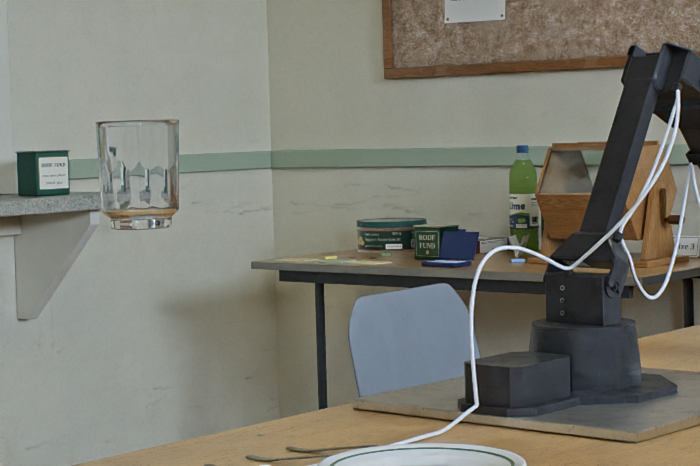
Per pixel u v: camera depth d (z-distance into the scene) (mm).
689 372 2152
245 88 5267
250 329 5303
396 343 2895
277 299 5386
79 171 4733
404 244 4750
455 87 4885
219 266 5192
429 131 4956
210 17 5144
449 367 2999
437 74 4894
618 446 1747
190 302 5100
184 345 5084
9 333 4578
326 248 5240
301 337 5331
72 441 4754
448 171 4921
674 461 1663
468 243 4273
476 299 4887
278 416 5409
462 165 4866
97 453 4826
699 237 4297
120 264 4881
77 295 4759
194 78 5096
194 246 5108
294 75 5278
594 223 2041
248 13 5271
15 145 4582
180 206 5061
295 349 5351
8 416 4580
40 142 4648
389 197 5068
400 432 1861
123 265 4890
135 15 4909
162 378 5016
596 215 2044
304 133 5267
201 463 1721
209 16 5140
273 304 5382
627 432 1763
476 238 4263
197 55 5104
